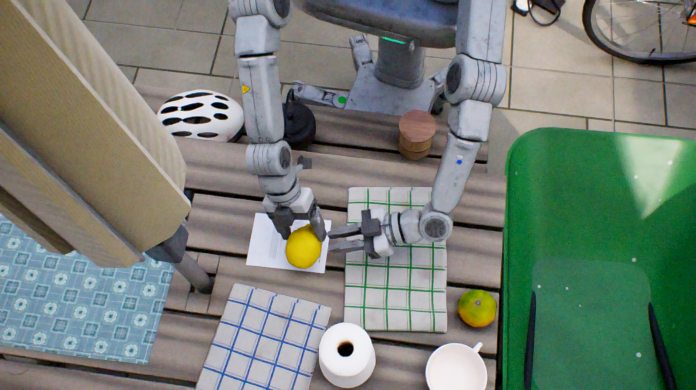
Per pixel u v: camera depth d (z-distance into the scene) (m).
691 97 2.339
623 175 1.671
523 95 2.356
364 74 2.089
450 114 1.126
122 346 1.283
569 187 1.695
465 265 1.340
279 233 1.280
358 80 2.080
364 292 1.312
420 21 1.277
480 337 1.279
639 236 1.725
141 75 2.422
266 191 1.161
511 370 1.441
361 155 1.774
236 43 1.064
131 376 1.966
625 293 1.710
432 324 1.270
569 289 1.717
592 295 1.709
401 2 1.288
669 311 1.655
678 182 1.658
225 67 2.430
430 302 1.301
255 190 1.420
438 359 1.239
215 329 1.295
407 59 1.924
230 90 2.391
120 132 0.644
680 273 1.651
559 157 1.669
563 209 1.718
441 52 2.441
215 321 1.301
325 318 1.293
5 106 0.529
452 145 1.109
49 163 0.618
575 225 1.731
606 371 1.629
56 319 1.308
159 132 0.788
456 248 1.356
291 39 2.478
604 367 1.633
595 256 1.747
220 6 2.550
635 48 2.432
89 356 1.276
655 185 1.672
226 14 2.533
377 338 1.288
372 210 1.235
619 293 1.710
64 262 1.356
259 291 1.318
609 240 1.737
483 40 1.084
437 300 1.302
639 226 1.715
